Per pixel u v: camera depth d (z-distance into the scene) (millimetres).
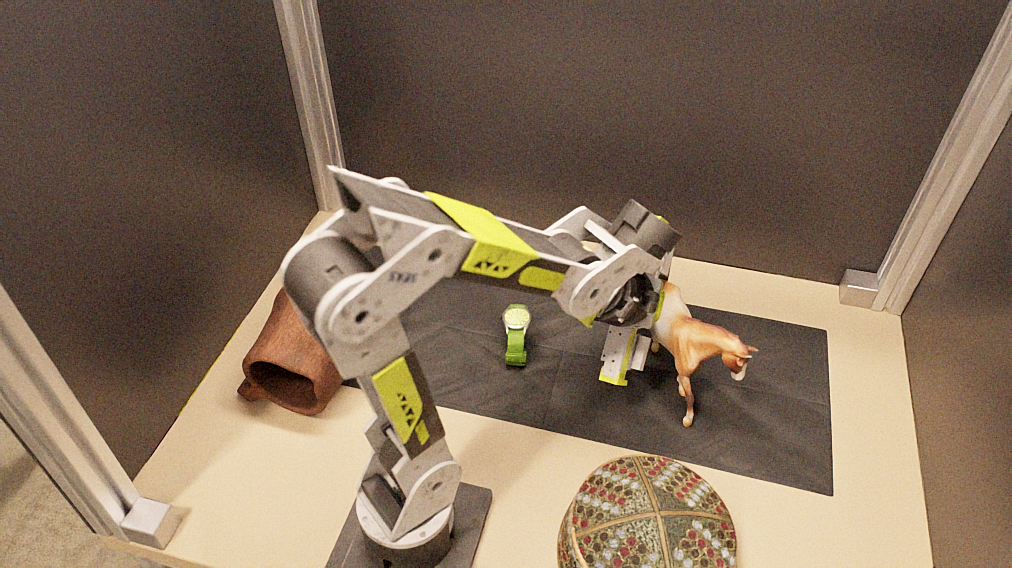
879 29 825
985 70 800
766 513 832
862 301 1039
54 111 655
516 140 1053
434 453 678
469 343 1003
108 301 766
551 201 1111
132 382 827
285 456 884
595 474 798
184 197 856
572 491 852
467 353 991
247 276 1022
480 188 1130
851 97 885
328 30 1010
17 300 655
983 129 839
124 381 814
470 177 1120
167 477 865
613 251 734
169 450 890
